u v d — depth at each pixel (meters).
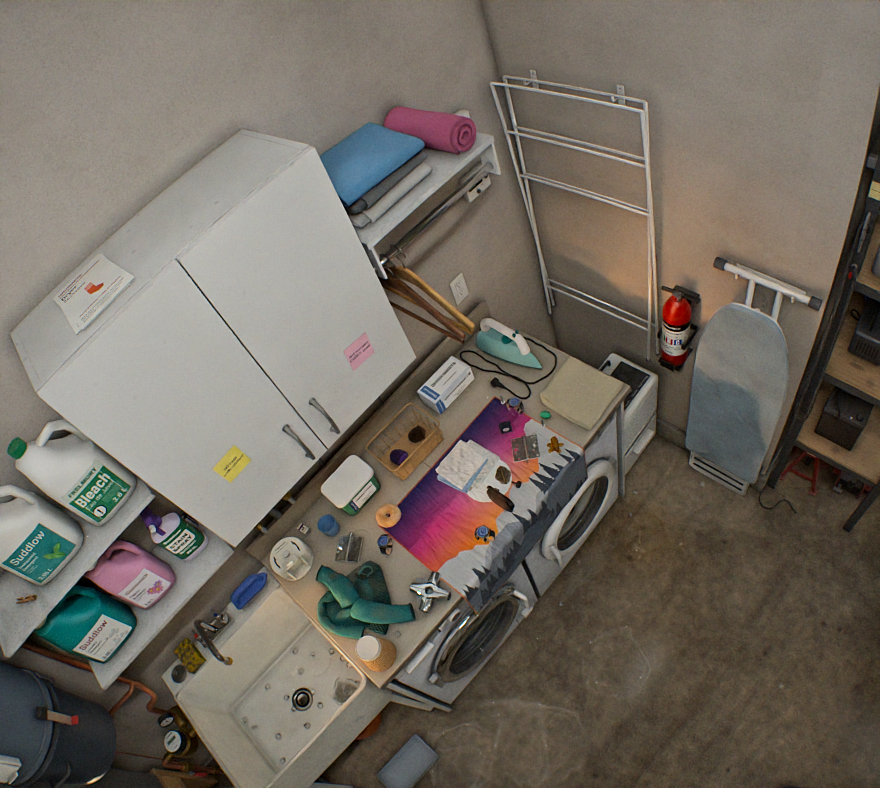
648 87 1.461
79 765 1.338
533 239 2.390
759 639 2.136
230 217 1.068
